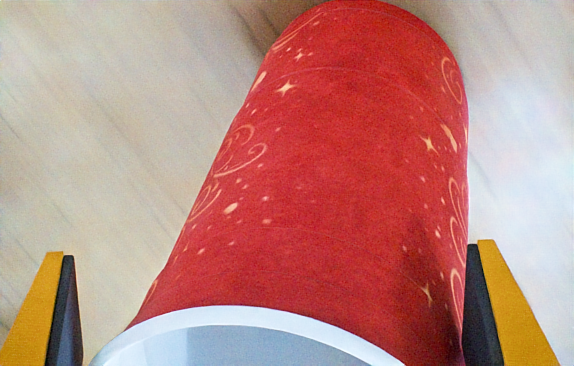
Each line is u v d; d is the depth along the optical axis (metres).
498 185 0.351
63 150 0.374
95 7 0.344
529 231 0.357
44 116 0.368
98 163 0.374
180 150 0.366
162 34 0.345
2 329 0.417
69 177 0.379
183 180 0.372
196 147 0.364
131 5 0.341
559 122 0.335
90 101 0.362
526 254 0.362
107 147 0.370
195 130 0.360
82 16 0.346
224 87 0.350
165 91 0.355
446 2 0.322
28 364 0.234
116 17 0.344
